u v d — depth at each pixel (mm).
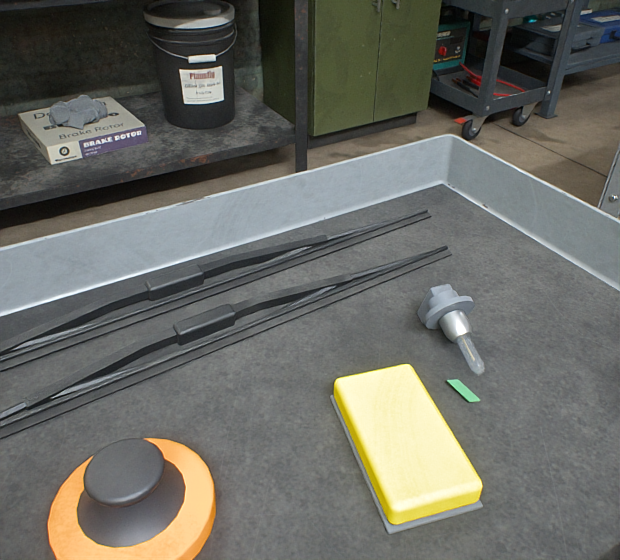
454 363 474
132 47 2466
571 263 586
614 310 531
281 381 455
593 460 405
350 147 2693
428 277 564
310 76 2444
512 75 2968
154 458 341
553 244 606
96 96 2492
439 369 468
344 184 639
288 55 2543
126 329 498
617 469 400
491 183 653
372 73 2562
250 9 2639
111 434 414
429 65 2704
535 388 455
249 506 373
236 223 591
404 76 2661
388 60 2571
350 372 464
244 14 2636
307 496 379
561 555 353
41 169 1979
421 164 685
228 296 535
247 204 586
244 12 2634
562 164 2588
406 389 419
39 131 2063
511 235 625
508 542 358
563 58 2829
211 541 355
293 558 347
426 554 351
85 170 1981
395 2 2409
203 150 2123
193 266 540
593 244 567
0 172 1956
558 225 594
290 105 2660
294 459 400
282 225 623
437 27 2617
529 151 2686
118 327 496
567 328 510
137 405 434
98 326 492
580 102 3168
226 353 478
